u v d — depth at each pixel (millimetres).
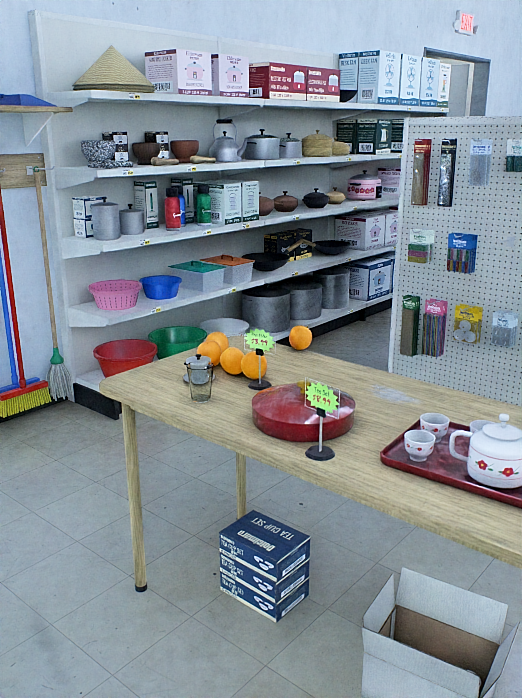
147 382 1932
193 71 3429
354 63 4758
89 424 3386
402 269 3169
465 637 1784
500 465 1322
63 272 3433
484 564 2291
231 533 2086
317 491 2755
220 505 2654
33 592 2157
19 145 3176
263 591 2019
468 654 1793
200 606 2092
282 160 4041
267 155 4041
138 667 1855
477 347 3015
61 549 2378
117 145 3386
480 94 7070
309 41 4655
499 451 1318
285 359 2123
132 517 2068
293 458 1484
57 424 3387
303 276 5079
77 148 3350
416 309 3142
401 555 2340
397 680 1675
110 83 3007
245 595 2088
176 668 1851
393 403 1780
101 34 3320
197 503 2669
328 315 4806
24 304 3373
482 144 2724
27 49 3109
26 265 3336
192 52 3398
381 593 1785
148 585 2189
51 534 2466
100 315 3335
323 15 4714
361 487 1363
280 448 1530
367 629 1644
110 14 3406
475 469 1362
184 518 2566
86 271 3546
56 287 3489
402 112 5659
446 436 1577
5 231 3033
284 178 4659
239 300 4559
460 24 6142
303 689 1781
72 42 3209
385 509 1324
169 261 3988
